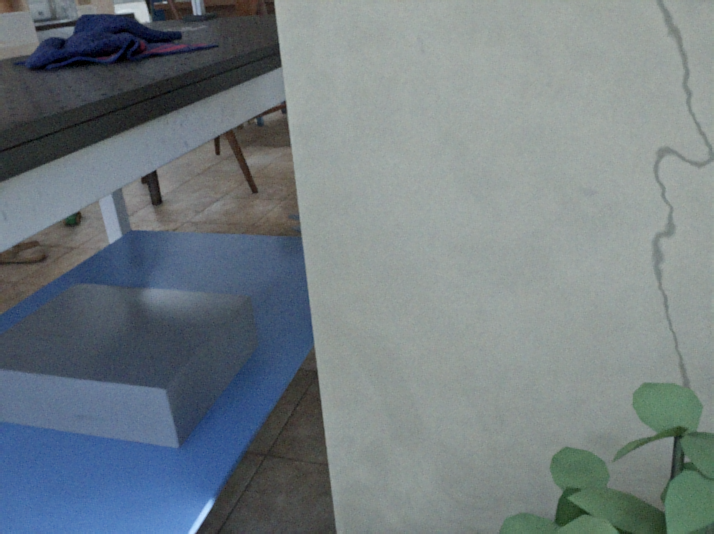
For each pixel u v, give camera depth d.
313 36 0.583
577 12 0.513
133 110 0.569
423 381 0.710
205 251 1.665
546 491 0.724
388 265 0.661
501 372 0.675
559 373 0.656
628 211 0.567
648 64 0.513
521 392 0.679
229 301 1.158
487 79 0.555
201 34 1.086
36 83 0.652
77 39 0.813
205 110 0.707
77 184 0.521
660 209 0.558
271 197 2.787
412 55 0.565
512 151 0.574
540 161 0.571
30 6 2.393
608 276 0.597
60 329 1.109
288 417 1.397
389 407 0.740
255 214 2.602
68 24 2.193
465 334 0.669
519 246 0.610
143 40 0.828
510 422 0.699
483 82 0.557
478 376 0.686
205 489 0.886
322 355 0.736
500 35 0.537
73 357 1.021
